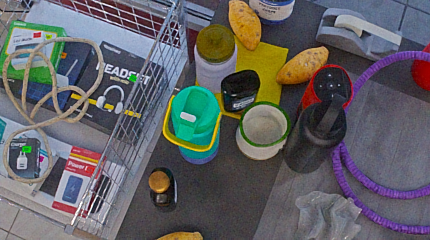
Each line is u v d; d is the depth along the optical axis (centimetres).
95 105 137.5
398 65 104.0
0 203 184.8
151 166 97.8
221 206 96.0
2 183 136.6
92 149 143.6
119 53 141.5
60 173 137.6
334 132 75.8
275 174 97.8
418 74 100.5
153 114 146.5
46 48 139.4
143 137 144.7
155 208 95.8
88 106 137.4
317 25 106.1
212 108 77.1
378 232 95.0
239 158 98.5
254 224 95.3
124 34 152.9
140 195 96.3
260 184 97.2
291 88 102.3
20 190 136.2
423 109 101.5
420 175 97.9
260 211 95.9
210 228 94.9
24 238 181.7
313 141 78.7
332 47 104.8
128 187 141.0
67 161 135.5
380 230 95.1
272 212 95.7
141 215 95.4
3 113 145.9
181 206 95.9
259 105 91.3
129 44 152.1
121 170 138.1
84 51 144.3
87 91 138.5
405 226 93.8
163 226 94.9
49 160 133.4
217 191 96.8
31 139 132.2
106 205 135.6
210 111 76.9
